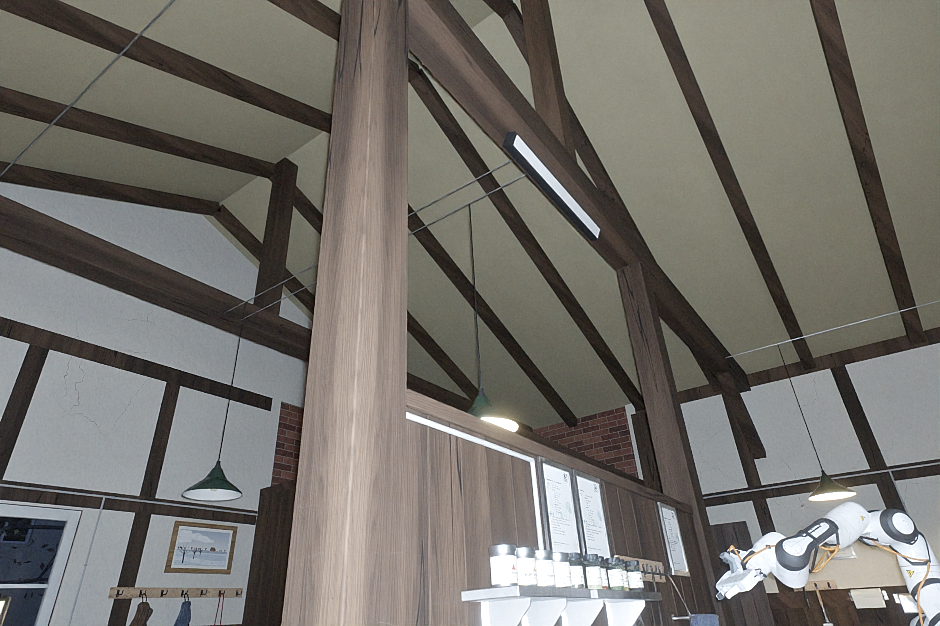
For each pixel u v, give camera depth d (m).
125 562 4.850
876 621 5.306
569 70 4.822
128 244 5.761
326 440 1.294
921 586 1.935
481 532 1.587
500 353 7.231
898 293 5.533
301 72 4.676
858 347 6.173
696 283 6.005
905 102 4.557
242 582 5.609
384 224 1.609
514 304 6.646
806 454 6.083
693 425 6.856
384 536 1.232
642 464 6.855
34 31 3.644
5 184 5.045
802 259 5.607
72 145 4.792
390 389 1.401
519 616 1.429
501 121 2.919
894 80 4.470
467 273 6.464
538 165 3.044
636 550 2.450
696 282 5.997
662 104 4.872
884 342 6.056
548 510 1.925
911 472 5.543
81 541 4.650
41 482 4.560
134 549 4.934
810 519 5.858
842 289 5.750
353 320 1.402
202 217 6.589
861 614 5.380
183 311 4.392
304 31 4.247
